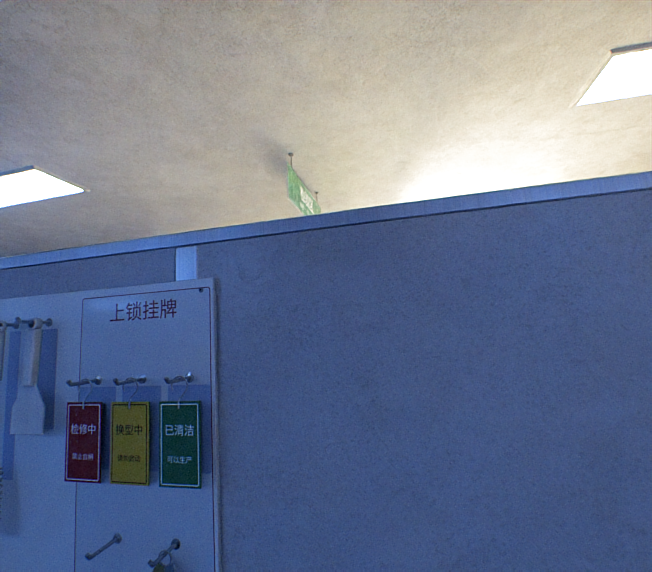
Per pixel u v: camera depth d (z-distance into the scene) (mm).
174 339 655
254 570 579
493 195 576
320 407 592
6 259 794
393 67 1111
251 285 650
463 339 557
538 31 998
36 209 2047
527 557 498
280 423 603
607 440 496
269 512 587
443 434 545
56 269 758
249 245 663
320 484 575
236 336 643
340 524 559
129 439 614
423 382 562
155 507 618
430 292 578
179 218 2359
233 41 974
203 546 590
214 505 595
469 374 548
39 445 691
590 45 1058
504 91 1256
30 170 1574
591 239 536
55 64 1005
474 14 932
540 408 520
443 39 1011
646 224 522
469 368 550
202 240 685
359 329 596
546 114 1411
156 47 975
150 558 607
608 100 1319
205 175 1767
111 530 631
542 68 1148
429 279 582
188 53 1004
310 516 571
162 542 607
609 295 521
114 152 1498
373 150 1623
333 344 602
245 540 589
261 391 618
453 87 1221
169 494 616
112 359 680
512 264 557
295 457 590
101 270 731
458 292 569
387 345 582
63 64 1008
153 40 951
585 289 529
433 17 935
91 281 733
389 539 541
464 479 530
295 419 599
